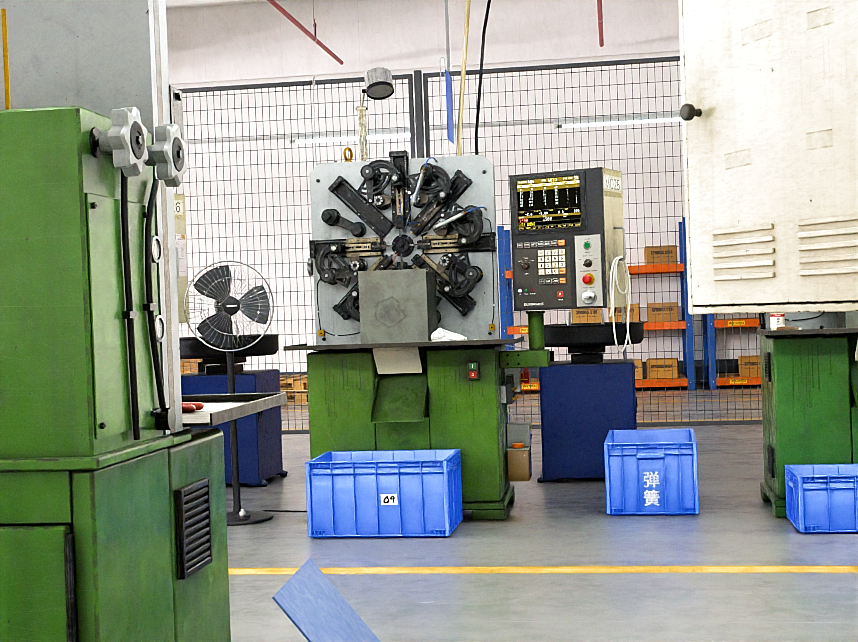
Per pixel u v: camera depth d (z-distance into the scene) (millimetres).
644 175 13969
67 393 1527
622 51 13914
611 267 5475
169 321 1794
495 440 5561
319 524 5261
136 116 1557
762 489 5824
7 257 1536
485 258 5755
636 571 4397
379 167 5688
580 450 6620
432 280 5582
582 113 14060
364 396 5647
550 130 14117
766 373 5591
